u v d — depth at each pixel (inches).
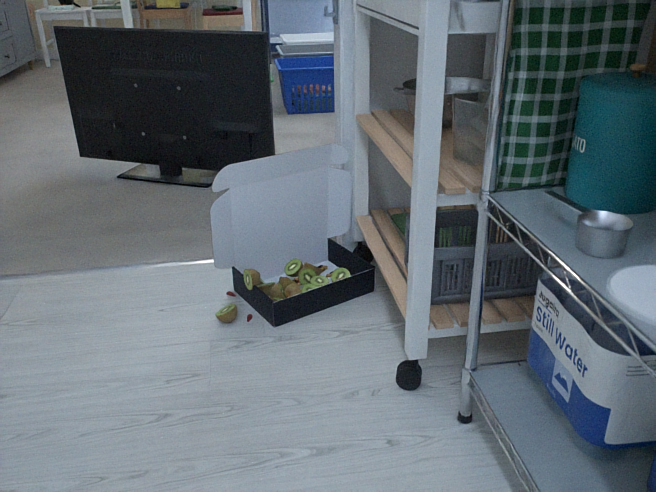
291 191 67.77
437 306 52.32
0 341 60.68
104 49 97.98
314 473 44.56
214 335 60.84
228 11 179.06
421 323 49.55
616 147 35.40
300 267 70.28
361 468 44.91
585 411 37.77
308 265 69.88
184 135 98.68
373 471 44.63
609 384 35.91
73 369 56.33
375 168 71.92
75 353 58.58
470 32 40.64
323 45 172.62
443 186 45.20
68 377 55.28
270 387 53.42
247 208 65.43
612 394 36.06
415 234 46.00
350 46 64.99
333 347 58.62
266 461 45.70
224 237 64.89
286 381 54.12
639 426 37.07
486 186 40.33
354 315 63.68
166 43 93.88
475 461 45.34
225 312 61.80
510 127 40.40
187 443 47.54
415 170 44.49
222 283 70.39
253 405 51.35
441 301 52.03
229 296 67.69
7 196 97.22
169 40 93.50
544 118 40.37
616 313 27.07
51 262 76.05
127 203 93.60
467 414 48.58
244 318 63.56
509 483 43.45
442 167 49.00
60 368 56.51
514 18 35.99
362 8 58.45
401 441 47.29
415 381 51.98
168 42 93.70
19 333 61.89
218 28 228.58
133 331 61.78
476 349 45.93
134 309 65.60
